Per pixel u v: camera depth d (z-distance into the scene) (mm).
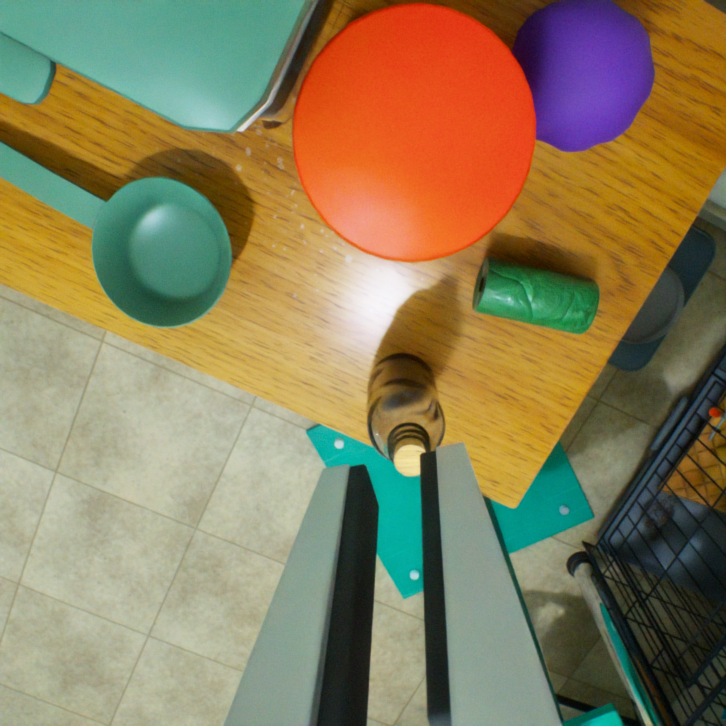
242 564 1417
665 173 351
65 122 342
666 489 1327
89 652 1494
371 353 383
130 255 357
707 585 1424
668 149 347
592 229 360
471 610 52
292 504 1370
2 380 1281
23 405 1298
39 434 1318
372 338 380
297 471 1346
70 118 341
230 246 331
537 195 354
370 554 68
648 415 1307
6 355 1264
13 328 1247
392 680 1519
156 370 1275
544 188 353
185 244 357
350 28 224
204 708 1546
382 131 235
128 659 1499
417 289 371
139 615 1459
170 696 1535
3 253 364
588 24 271
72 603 1450
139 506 1371
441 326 378
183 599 1446
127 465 1340
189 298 358
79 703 1544
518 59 289
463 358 384
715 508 1340
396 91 230
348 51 226
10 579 1430
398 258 249
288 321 377
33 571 1423
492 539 59
